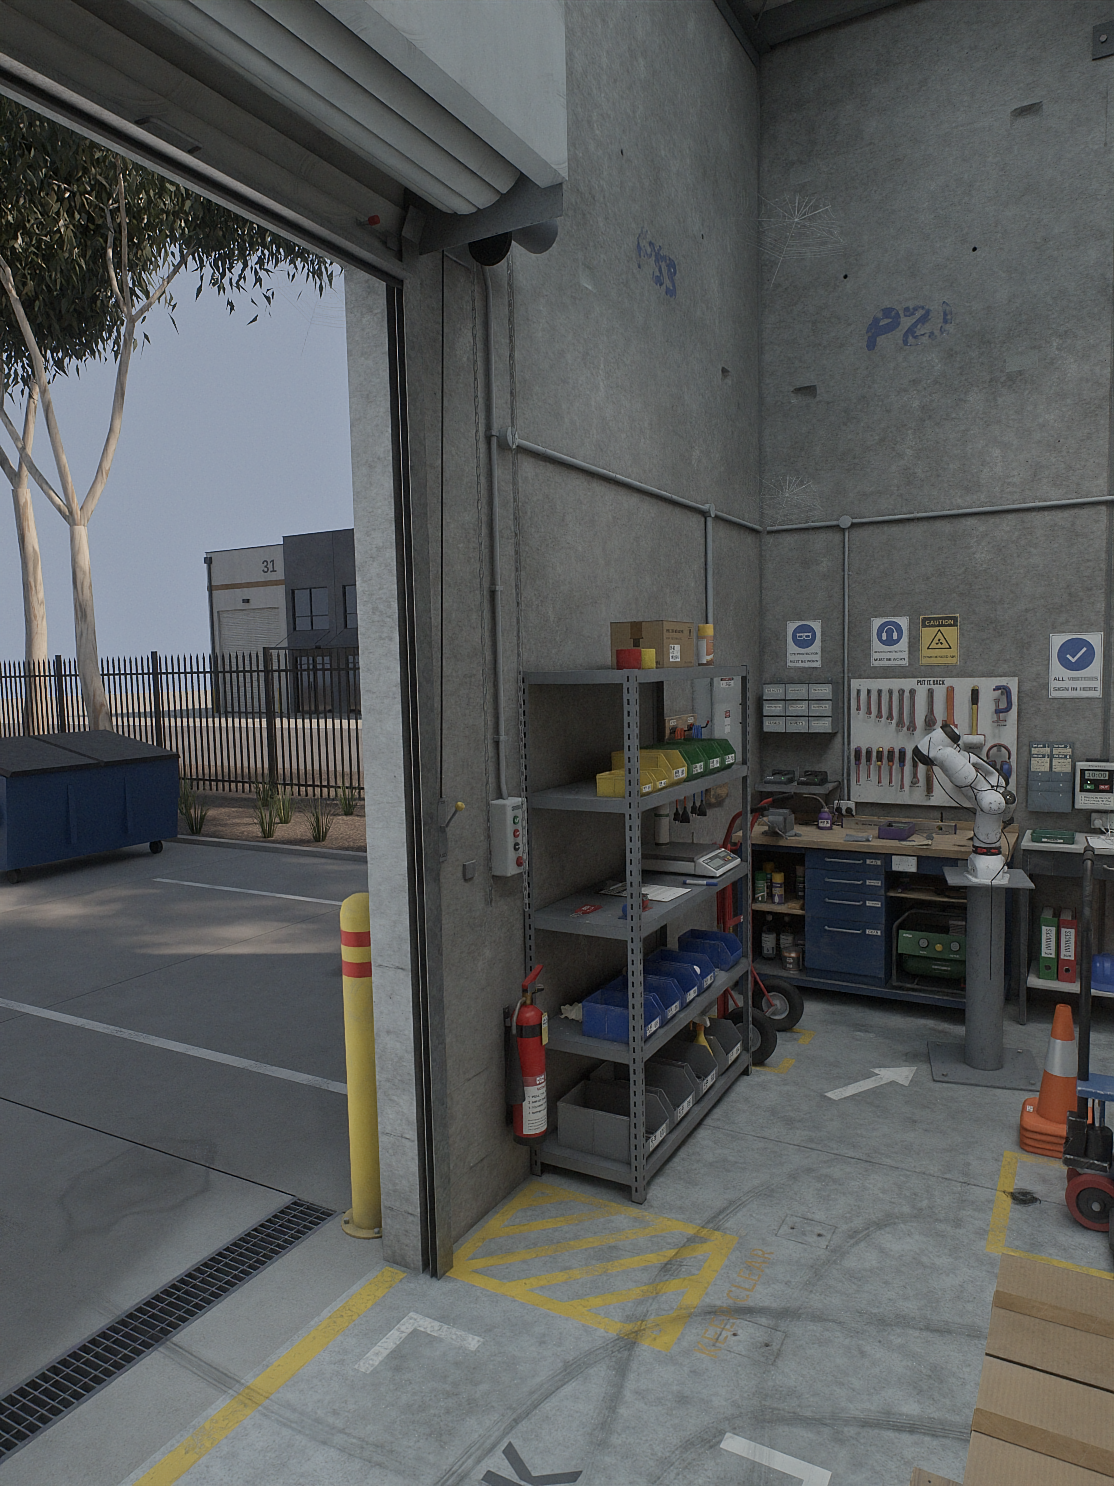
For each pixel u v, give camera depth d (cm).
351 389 281.0
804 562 560.8
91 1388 254.4
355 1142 318.4
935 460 522.1
